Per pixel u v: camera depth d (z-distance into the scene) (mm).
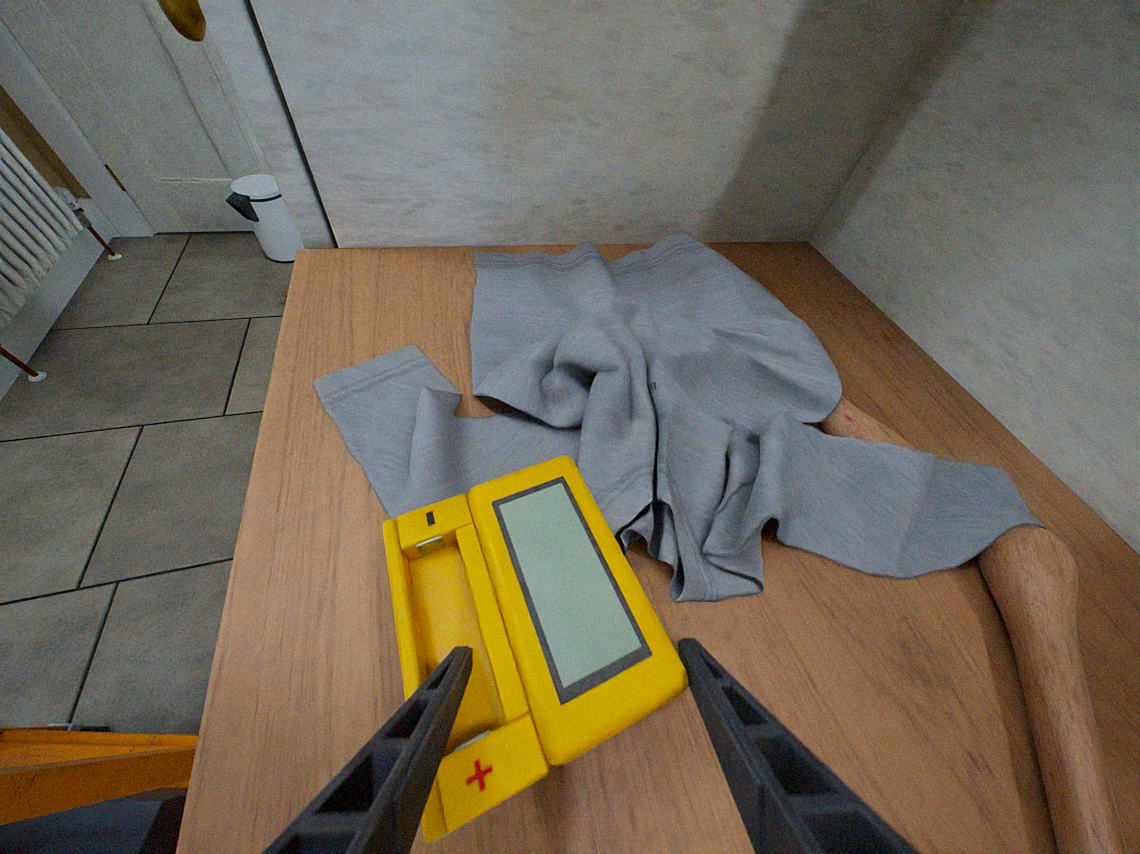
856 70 302
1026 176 265
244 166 1519
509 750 90
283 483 188
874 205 361
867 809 58
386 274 291
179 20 219
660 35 252
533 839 130
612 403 204
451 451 198
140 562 921
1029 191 265
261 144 250
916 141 323
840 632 185
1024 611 184
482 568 118
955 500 229
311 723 139
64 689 773
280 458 195
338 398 218
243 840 120
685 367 244
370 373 232
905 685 175
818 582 198
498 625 108
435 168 278
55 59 1183
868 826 56
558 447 216
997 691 180
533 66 247
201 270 1526
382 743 74
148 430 1114
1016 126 266
